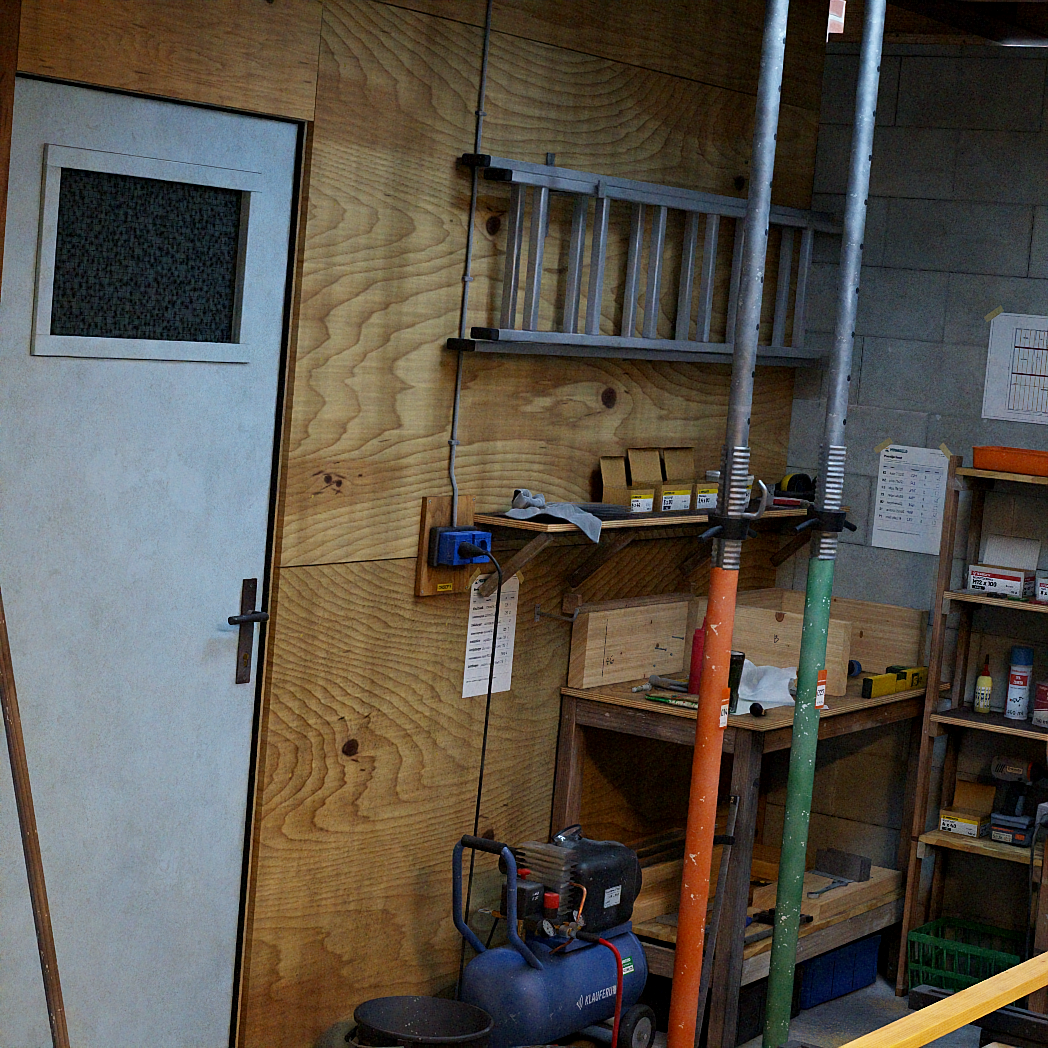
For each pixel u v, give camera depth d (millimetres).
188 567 4979
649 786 6673
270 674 5203
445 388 5615
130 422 4778
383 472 5450
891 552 6967
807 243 6809
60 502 4640
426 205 5464
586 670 6204
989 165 6767
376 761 5565
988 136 6766
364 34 5197
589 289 5894
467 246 5613
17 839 4653
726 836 5905
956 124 6817
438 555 5599
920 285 6891
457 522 5695
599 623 6230
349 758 5475
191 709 5042
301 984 5425
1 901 4636
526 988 5577
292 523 5195
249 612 5143
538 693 6124
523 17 5698
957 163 6818
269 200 5053
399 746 5635
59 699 4704
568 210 5966
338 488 5317
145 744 4934
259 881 5250
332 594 5346
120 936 4940
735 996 6021
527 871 5674
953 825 6750
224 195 4957
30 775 4661
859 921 6609
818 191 7054
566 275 5995
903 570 6948
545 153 5848
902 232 6916
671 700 6071
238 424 5058
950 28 6921
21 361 4506
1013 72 6721
